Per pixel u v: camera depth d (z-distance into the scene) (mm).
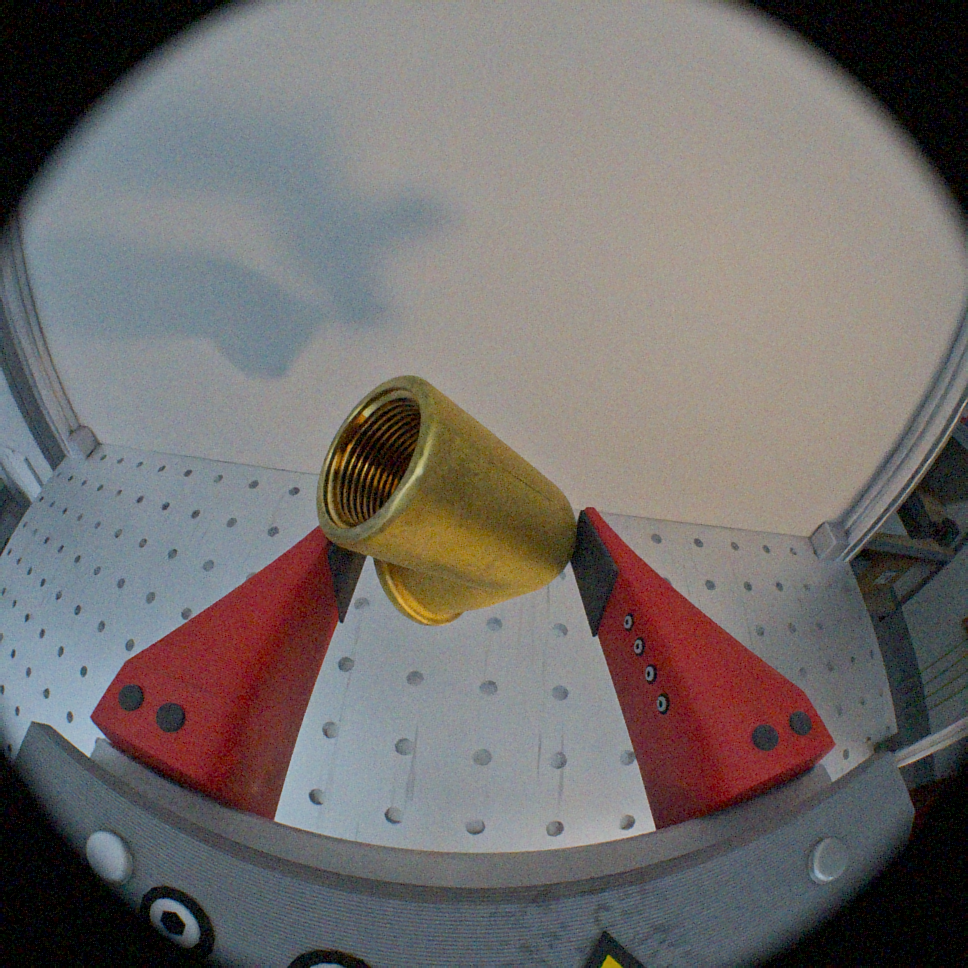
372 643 261
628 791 194
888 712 198
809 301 190
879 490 288
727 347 235
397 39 100
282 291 232
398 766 200
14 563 196
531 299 233
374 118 144
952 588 640
